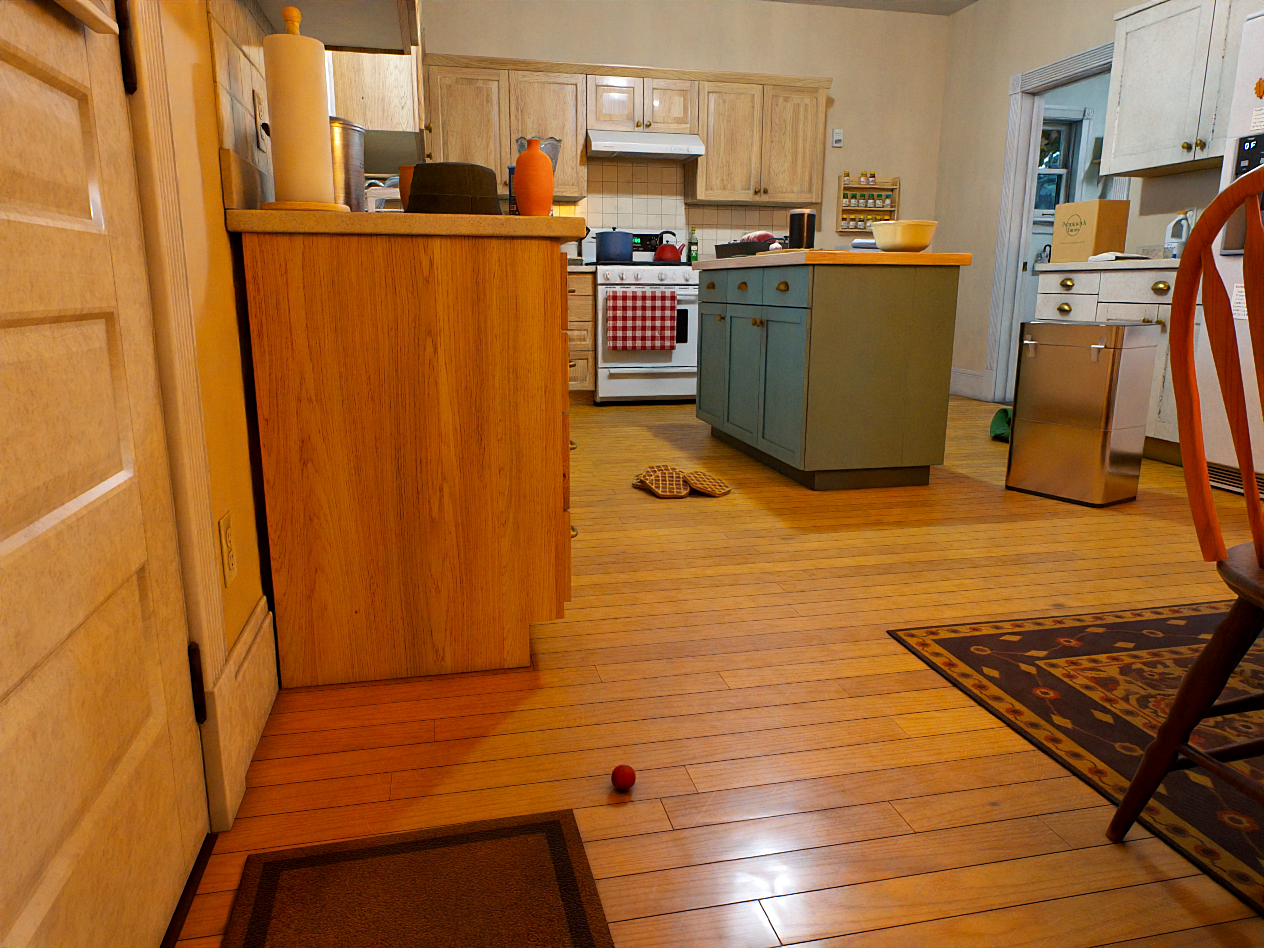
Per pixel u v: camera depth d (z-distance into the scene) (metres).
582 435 4.631
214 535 1.267
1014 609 2.150
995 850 1.228
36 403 0.782
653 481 3.331
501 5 5.681
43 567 0.772
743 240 4.256
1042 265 4.563
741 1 6.009
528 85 5.518
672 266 5.616
